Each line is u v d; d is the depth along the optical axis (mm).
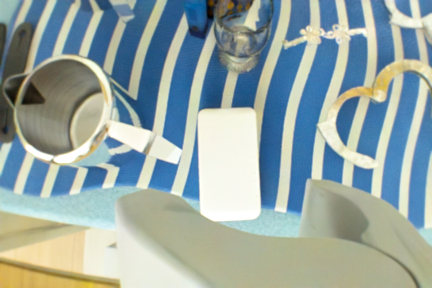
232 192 278
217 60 317
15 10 324
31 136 232
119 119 228
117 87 232
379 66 317
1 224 752
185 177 302
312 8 324
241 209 276
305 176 303
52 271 428
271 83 314
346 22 323
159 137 226
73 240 1147
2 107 300
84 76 268
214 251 93
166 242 96
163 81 314
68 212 299
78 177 301
